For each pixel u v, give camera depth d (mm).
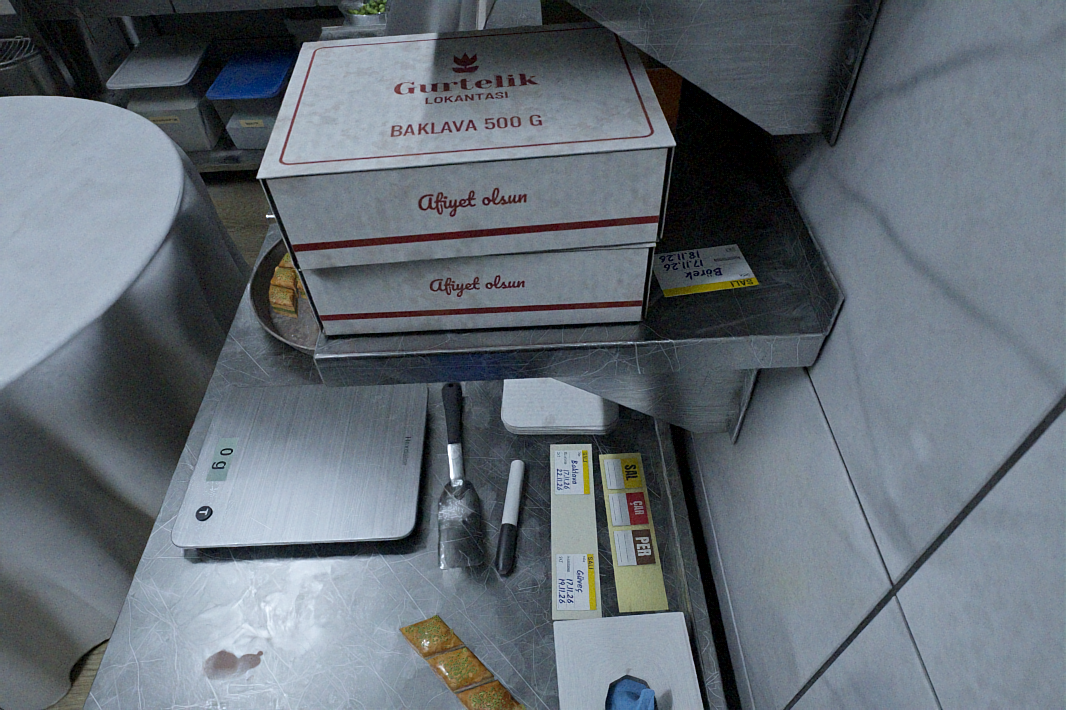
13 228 1326
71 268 1234
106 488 1314
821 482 405
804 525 435
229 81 2505
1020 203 230
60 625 1415
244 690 639
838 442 380
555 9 614
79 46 2661
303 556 729
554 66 365
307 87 360
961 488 269
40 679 1383
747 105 360
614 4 320
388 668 648
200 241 1426
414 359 388
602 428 812
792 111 364
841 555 382
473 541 711
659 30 330
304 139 324
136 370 1257
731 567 613
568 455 801
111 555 1324
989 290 247
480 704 596
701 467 712
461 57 377
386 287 368
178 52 2555
